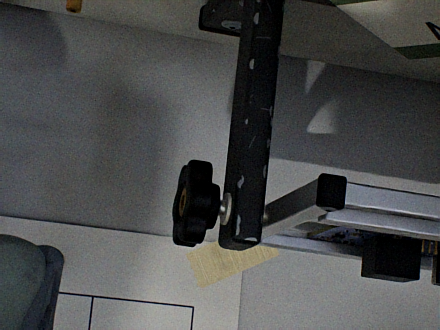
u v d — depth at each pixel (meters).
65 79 0.558
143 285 0.548
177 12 0.522
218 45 0.582
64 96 0.556
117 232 0.549
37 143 0.549
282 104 0.585
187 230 0.404
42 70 0.556
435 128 0.604
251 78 0.420
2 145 0.545
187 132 0.569
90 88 0.561
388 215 0.393
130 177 0.558
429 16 0.346
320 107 0.590
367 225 0.390
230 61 0.582
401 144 0.598
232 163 0.424
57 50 0.560
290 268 0.570
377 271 0.434
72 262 0.541
